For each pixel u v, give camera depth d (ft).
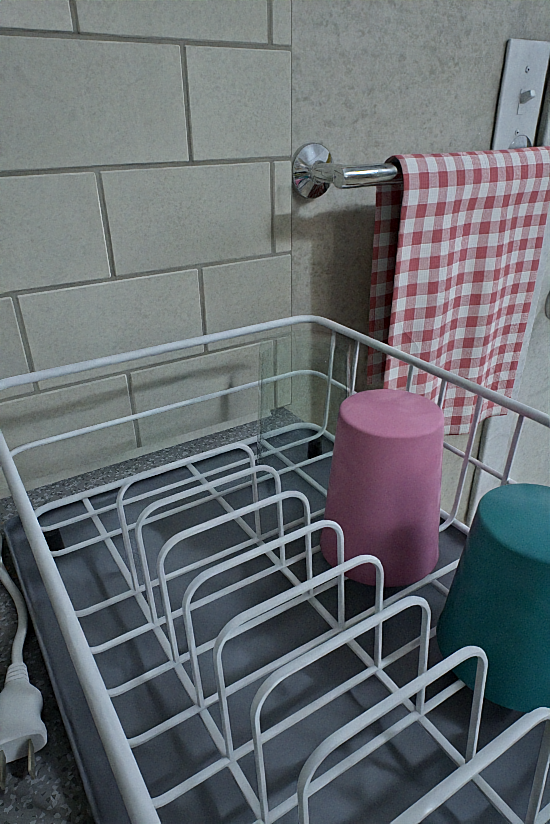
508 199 1.813
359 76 1.652
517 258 1.975
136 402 1.655
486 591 0.842
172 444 1.768
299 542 1.339
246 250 1.652
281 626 1.119
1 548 1.330
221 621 1.132
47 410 1.519
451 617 0.934
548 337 2.769
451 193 1.665
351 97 1.665
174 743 0.912
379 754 0.892
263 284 1.730
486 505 0.875
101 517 1.432
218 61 1.401
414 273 1.727
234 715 0.953
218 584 1.222
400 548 1.069
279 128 1.557
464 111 1.917
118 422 1.376
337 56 1.590
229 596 1.191
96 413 1.600
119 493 1.017
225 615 1.145
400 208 1.726
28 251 1.339
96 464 1.658
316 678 1.014
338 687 0.913
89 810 0.837
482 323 1.966
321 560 1.284
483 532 0.837
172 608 1.163
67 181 1.324
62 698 0.974
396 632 1.102
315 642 0.992
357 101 1.681
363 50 1.626
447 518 1.292
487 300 1.929
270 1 1.414
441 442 1.033
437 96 1.832
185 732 0.928
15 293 1.365
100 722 0.516
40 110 1.240
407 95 1.768
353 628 0.712
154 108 1.364
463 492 2.919
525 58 1.947
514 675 0.850
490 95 1.951
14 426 1.488
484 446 2.786
